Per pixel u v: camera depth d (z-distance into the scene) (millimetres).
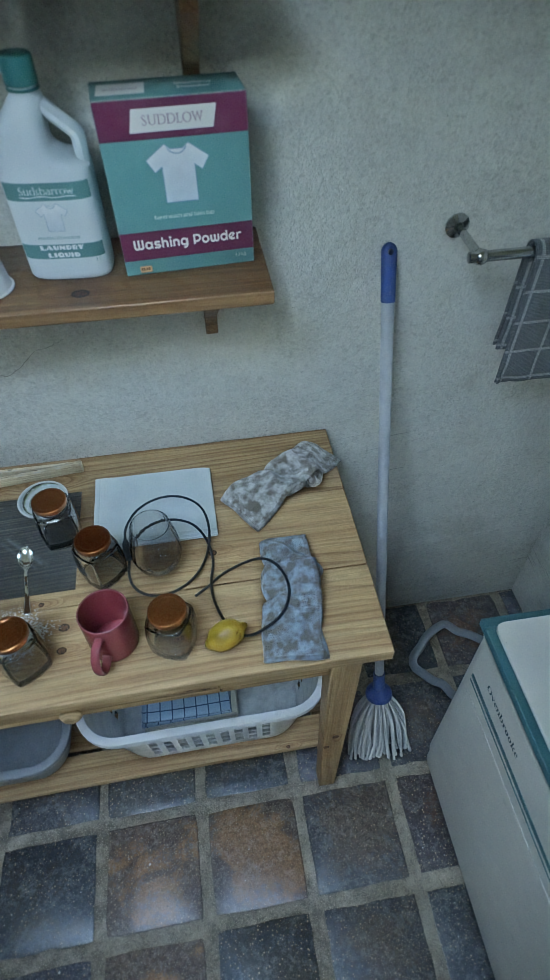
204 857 1581
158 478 1259
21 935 1480
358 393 1314
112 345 1128
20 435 1250
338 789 1681
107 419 1255
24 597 1091
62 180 796
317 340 1194
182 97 754
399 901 1516
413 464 1520
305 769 1715
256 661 1007
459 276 1140
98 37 793
